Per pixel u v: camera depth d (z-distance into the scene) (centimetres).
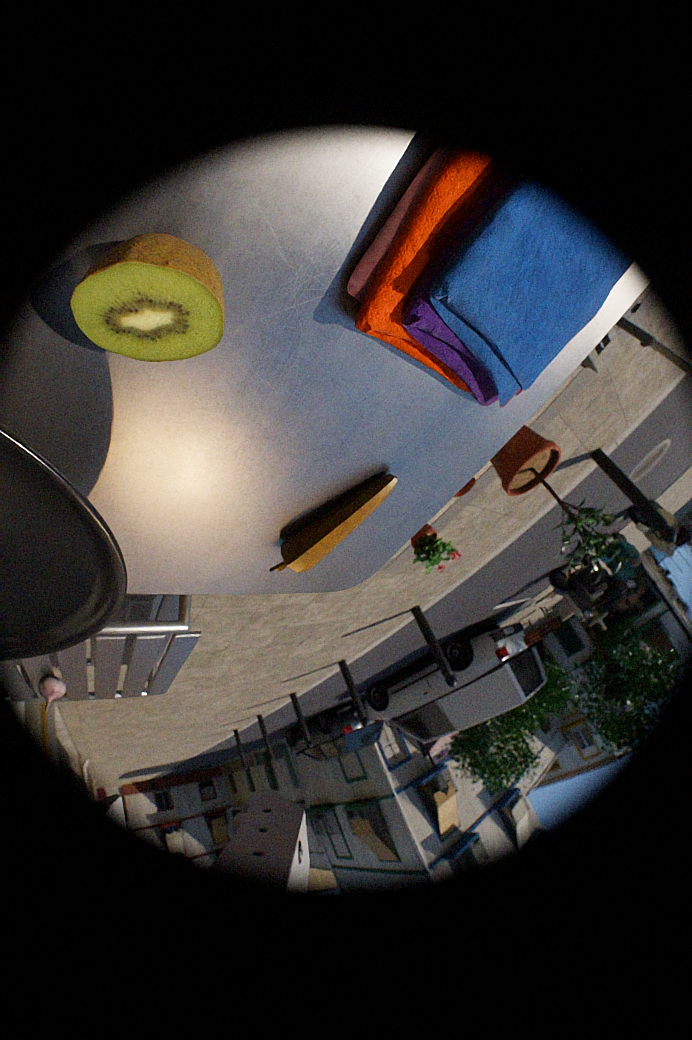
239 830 5.8
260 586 35.7
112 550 14.4
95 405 15.1
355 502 27.9
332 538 28.4
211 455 20.6
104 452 17.3
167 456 19.3
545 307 16.9
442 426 26.4
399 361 20.2
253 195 10.8
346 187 11.6
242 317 14.9
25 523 14.5
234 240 12.0
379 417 23.4
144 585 28.2
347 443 24.2
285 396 19.4
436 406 24.5
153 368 15.1
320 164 10.6
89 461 17.3
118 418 16.2
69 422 15.0
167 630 51.7
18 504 13.5
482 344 17.5
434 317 15.6
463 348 17.9
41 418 14.1
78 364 13.2
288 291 14.7
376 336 17.5
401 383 21.7
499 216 11.5
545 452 146.5
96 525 13.0
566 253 14.3
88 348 12.9
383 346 19.0
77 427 15.5
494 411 27.3
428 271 14.4
